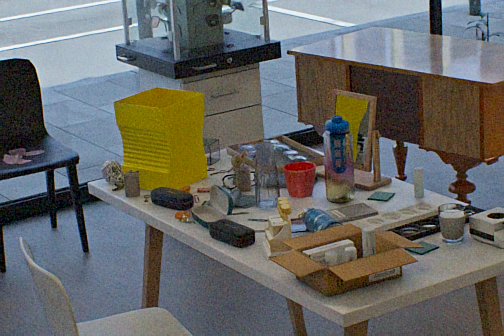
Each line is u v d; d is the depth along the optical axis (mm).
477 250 3789
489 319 3942
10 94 6261
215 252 3952
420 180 4240
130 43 6345
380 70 5984
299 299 3598
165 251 6074
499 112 5666
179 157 4476
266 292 5535
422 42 6354
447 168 6970
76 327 3780
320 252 3640
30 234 6418
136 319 4224
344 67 6141
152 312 4268
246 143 4894
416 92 5855
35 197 6689
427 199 4239
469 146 5699
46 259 6078
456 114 5709
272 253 3832
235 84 6169
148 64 6090
